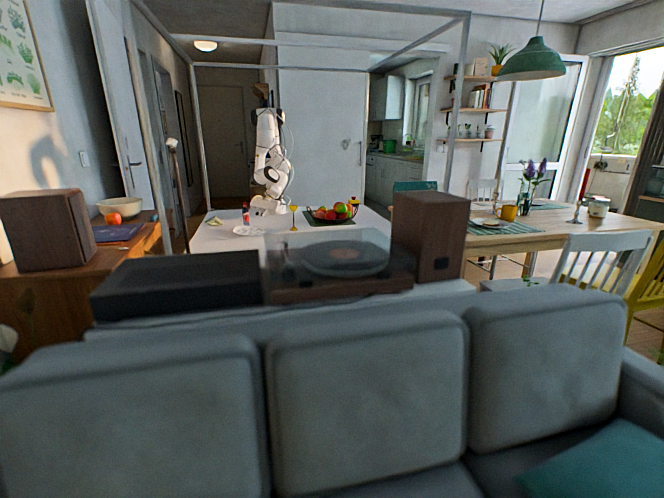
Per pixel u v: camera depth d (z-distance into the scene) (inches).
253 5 123.48
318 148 132.59
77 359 24.81
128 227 66.54
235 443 25.86
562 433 35.32
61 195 44.51
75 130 73.39
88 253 49.59
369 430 28.09
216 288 34.01
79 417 22.36
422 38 59.69
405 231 42.93
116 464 23.44
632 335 82.22
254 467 27.04
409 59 211.04
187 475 24.85
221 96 236.68
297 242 66.36
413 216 40.70
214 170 252.20
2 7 52.53
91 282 47.78
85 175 76.31
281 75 120.62
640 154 121.63
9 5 54.18
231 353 25.78
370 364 27.30
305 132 129.33
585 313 32.79
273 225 78.77
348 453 28.02
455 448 30.89
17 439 21.84
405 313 31.69
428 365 28.48
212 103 236.81
